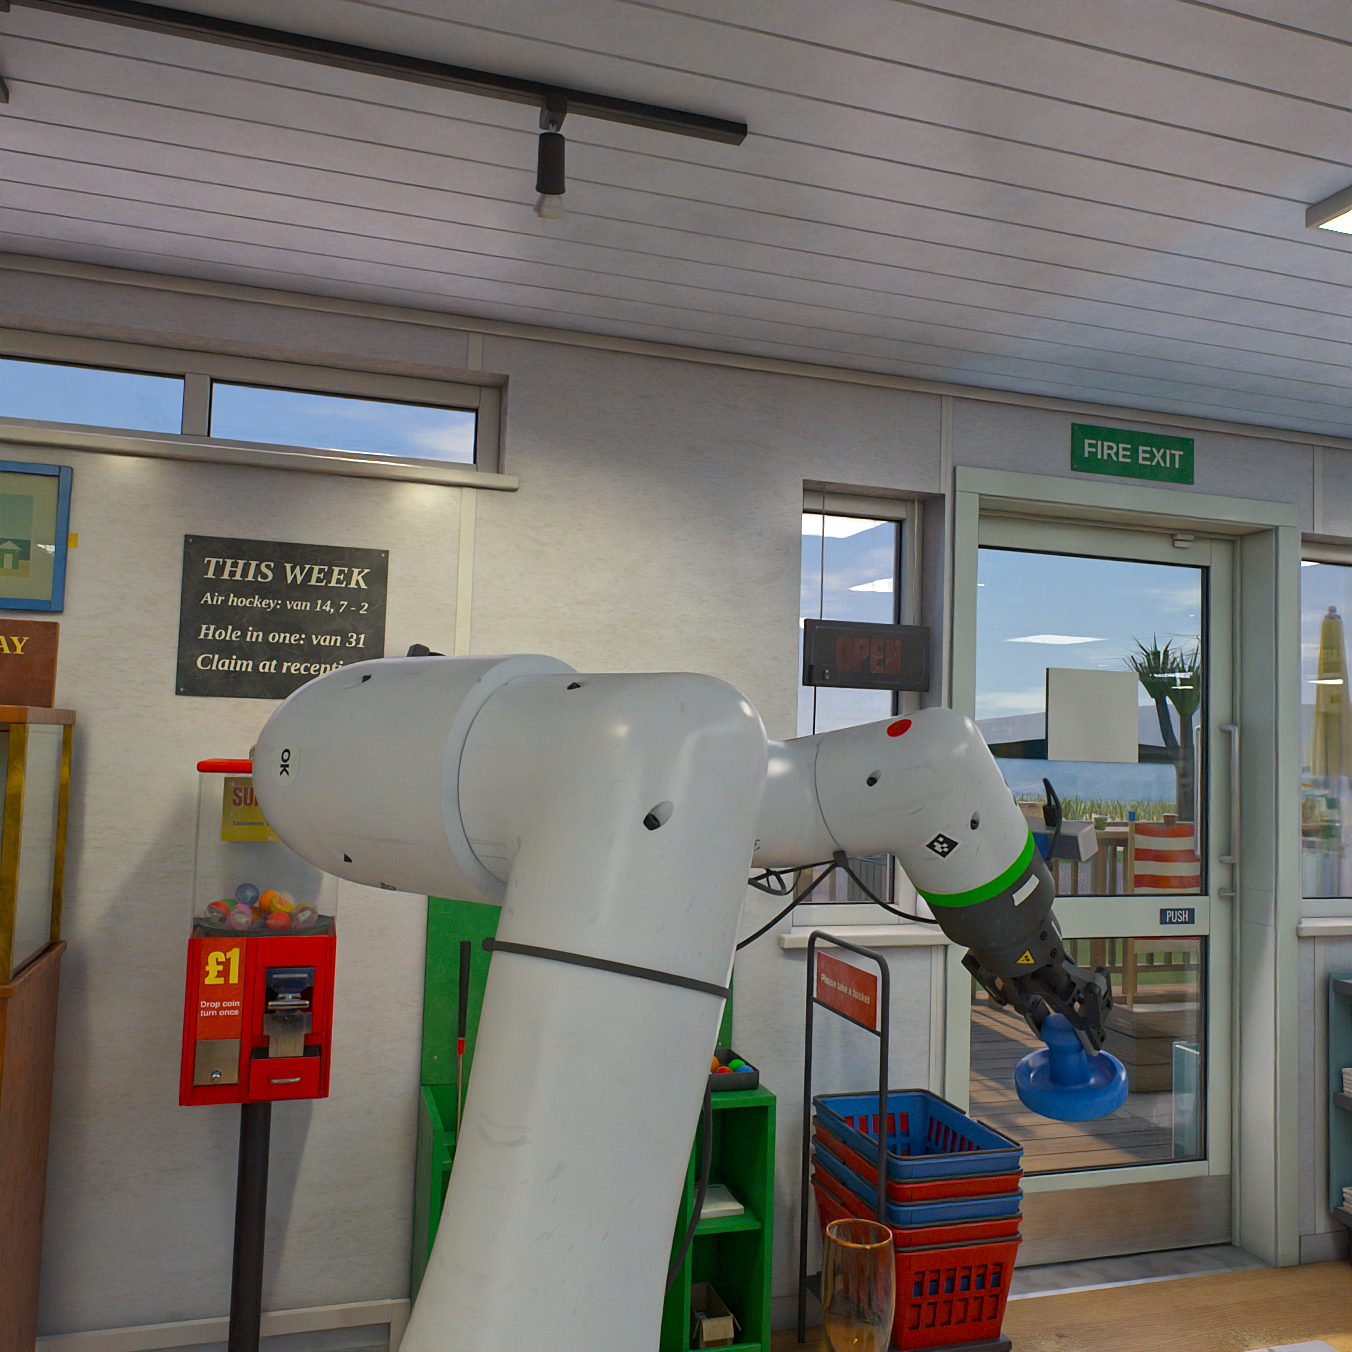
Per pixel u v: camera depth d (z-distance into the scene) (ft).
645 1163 1.498
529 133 6.142
